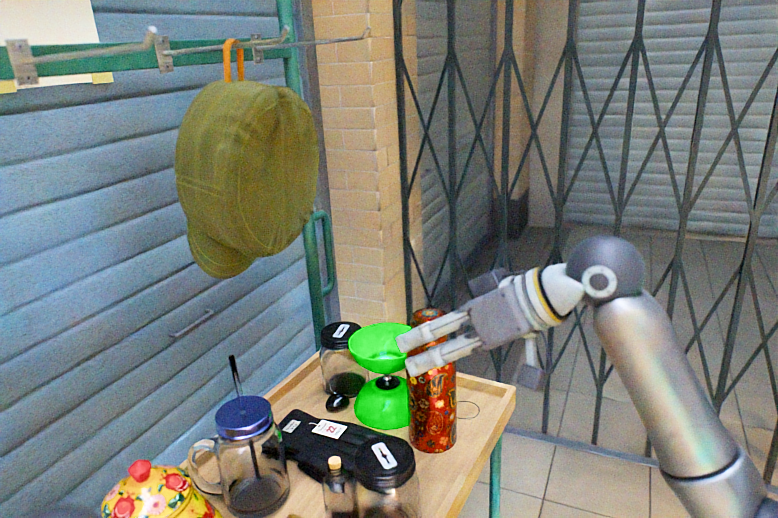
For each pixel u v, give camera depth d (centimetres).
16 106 88.0
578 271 53.3
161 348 121.6
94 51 49.3
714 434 52.2
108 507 58.8
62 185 96.4
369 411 89.8
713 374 230.1
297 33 155.4
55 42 92.1
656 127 360.4
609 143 374.5
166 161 117.1
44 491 99.4
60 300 98.3
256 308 151.6
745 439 193.6
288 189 68.5
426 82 251.0
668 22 336.7
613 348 53.7
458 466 80.5
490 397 95.4
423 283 194.4
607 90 363.8
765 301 287.4
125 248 109.9
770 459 167.4
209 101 62.1
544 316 56.3
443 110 276.5
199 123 61.6
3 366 90.8
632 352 52.5
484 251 374.6
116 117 104.8
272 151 64.1
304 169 70.5
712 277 317.8
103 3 99.9
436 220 284.7
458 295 313.0
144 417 119.0
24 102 89.0
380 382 92.0
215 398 139.8
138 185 111.2
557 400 219.3
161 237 118.1
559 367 240.8
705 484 51.7
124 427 114.4
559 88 377.5
